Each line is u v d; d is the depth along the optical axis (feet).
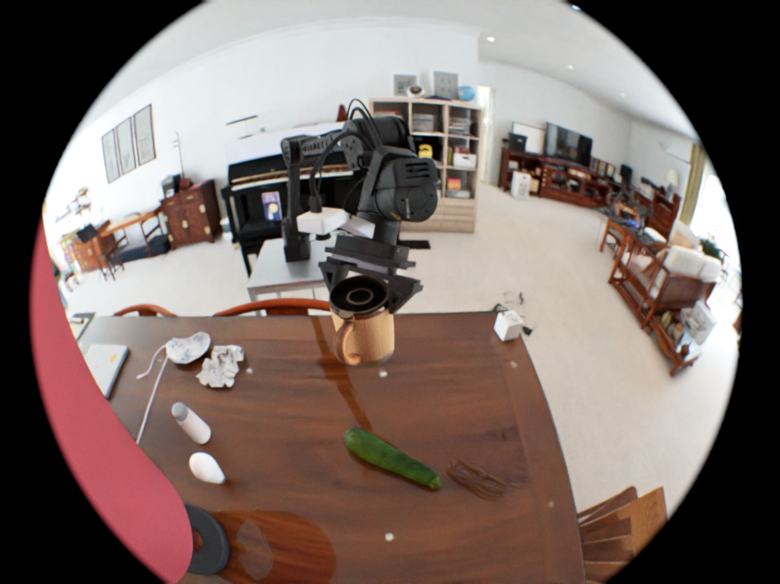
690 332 4.927
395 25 5.804
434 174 0.974
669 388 4.245
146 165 8.082
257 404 1.922
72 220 8.321
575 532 1.001
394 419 1.878
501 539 1.119
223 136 8.229
